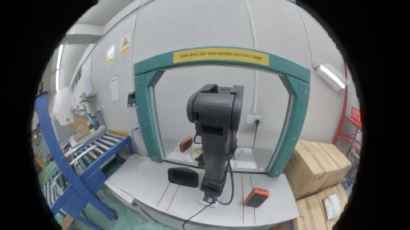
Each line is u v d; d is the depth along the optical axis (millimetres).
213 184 300
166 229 654
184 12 368
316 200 210
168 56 288
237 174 474
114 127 1156
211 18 377
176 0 280
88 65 768
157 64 310
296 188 327
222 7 291
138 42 558
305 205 240
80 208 252
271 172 401
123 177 663
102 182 604
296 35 205
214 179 273
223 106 132
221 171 233
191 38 500
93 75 842
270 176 412
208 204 329
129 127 1049
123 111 965
